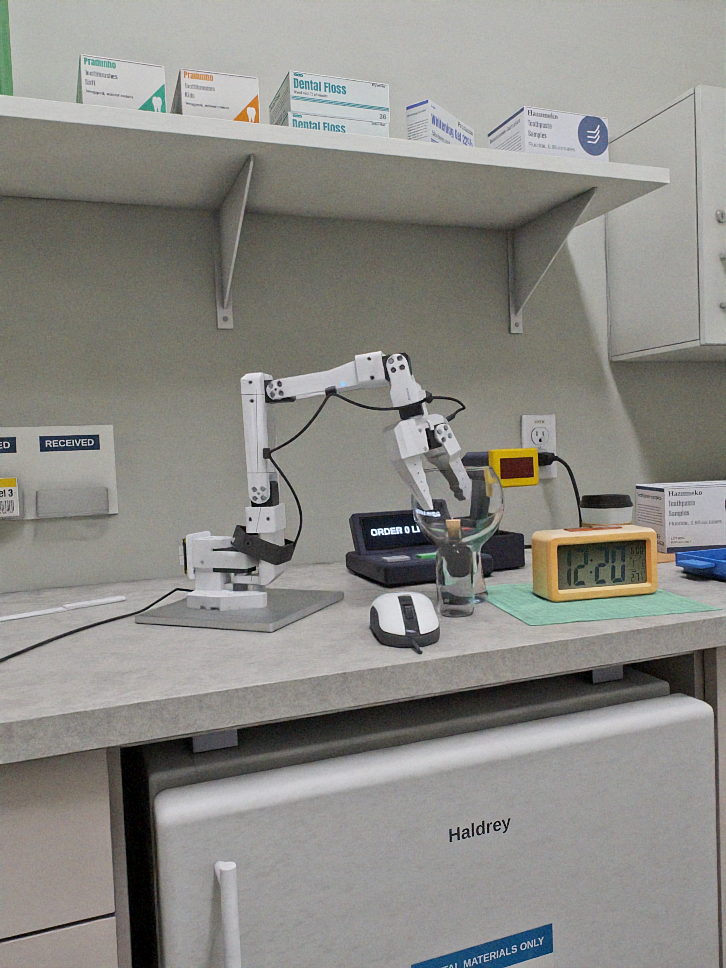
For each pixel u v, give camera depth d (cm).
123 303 111.7
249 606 84.4
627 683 81.5
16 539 107.5
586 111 138.4
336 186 107.2
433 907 65.2
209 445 116.5
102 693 59.3
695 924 75.3
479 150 100.7
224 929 54.8
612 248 138.5
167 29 112.8
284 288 119.9
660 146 126.1
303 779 62.0
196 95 92.4
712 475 150.8
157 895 60.3
